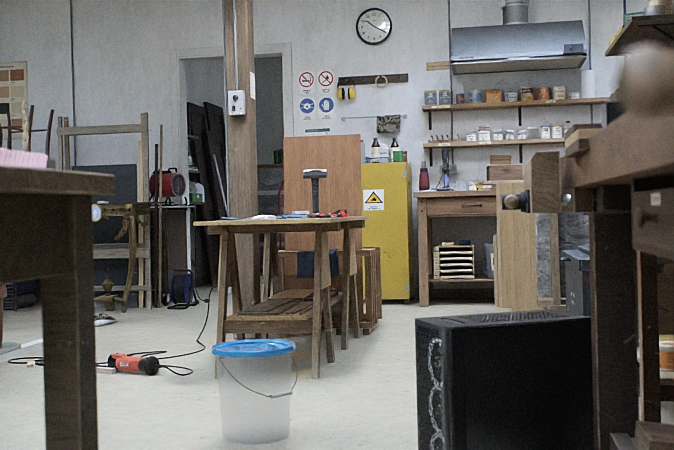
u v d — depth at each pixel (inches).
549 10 271.34
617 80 15.98
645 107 15.67
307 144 206.35
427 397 86.60
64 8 300.01
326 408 125.70
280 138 440.58
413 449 102.96
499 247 206.96
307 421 118.15
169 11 293.31
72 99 299.13
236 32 196.23
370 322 199.45
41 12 301.54
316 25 284.46
